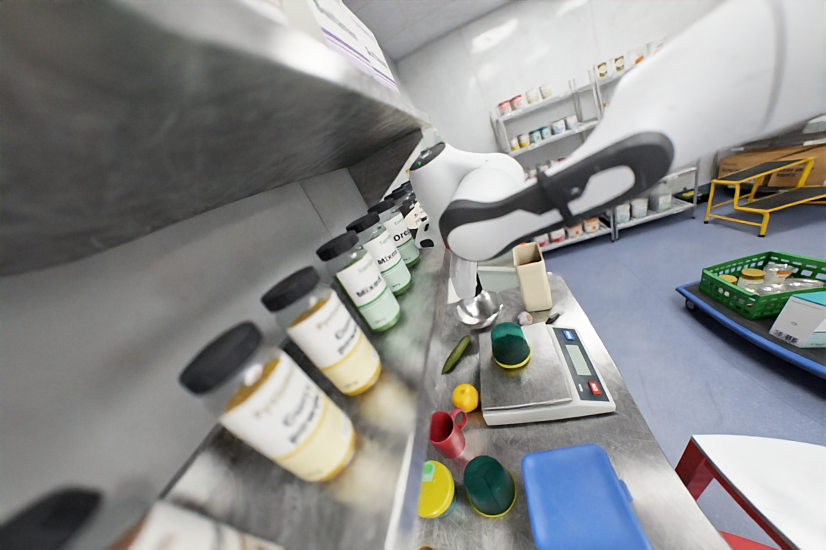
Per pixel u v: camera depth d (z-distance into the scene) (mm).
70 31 51
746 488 309
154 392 206
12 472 140
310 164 403
